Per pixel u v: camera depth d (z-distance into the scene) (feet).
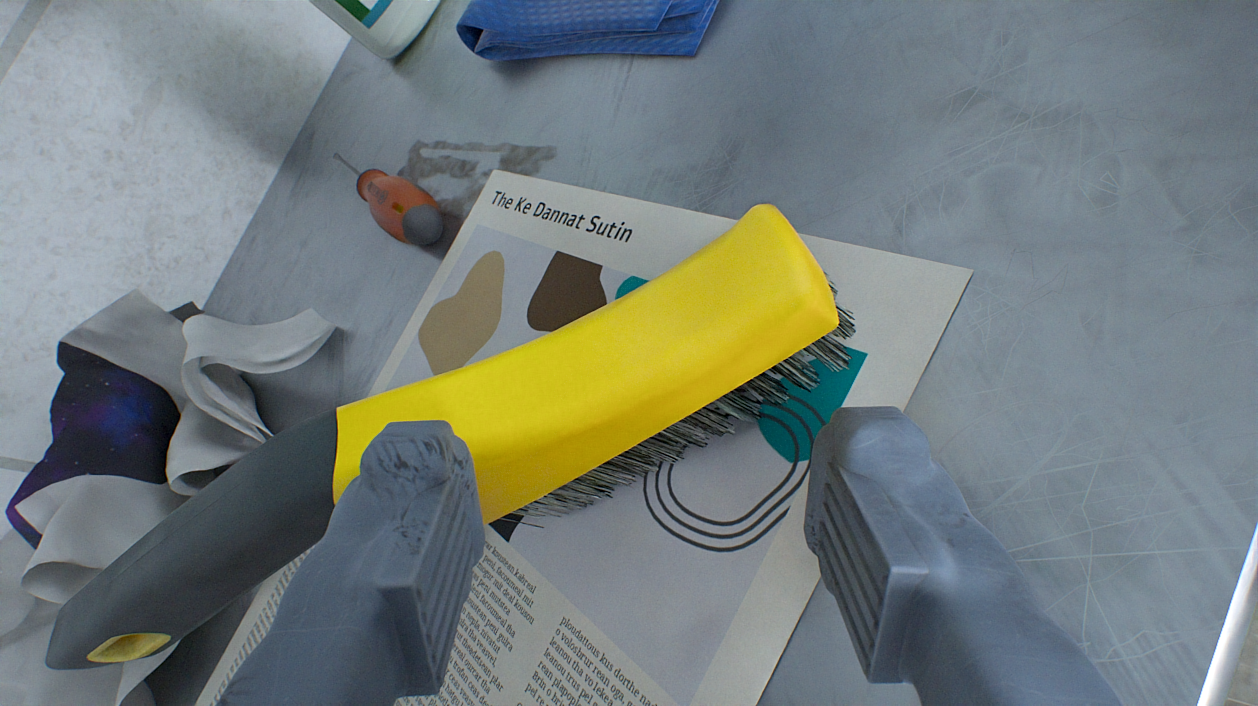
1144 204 0.428
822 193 0.584
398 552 0.322
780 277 0.387
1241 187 0.399
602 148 0.808
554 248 0.787
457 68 1.155
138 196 1.419
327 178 1.337
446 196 1.004
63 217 1.339
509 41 0.980
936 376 0.466
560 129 0.881
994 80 0.525
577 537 0.603
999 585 0.297
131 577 0.564
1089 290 0.428
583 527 0.603
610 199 0.757
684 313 0.423
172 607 0.570
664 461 0.543
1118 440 0.389
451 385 0.482
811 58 0.653
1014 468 0.416
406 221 0.897
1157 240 0.416
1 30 1.210
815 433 0.502
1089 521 0.383
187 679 0.933
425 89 1.205
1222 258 0.392
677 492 0.556
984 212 0.490
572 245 0.768
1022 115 0.500
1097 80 0.476
